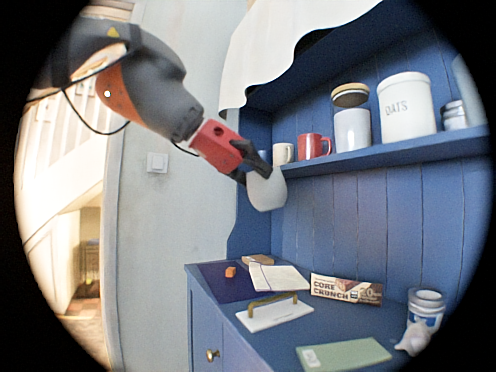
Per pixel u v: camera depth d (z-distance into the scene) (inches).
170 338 33.79
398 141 14.43
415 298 14.00
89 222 93.35
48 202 60.89
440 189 17.08
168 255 35.14
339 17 16.48
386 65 21.94
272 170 17.10
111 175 31.25
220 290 22.97
